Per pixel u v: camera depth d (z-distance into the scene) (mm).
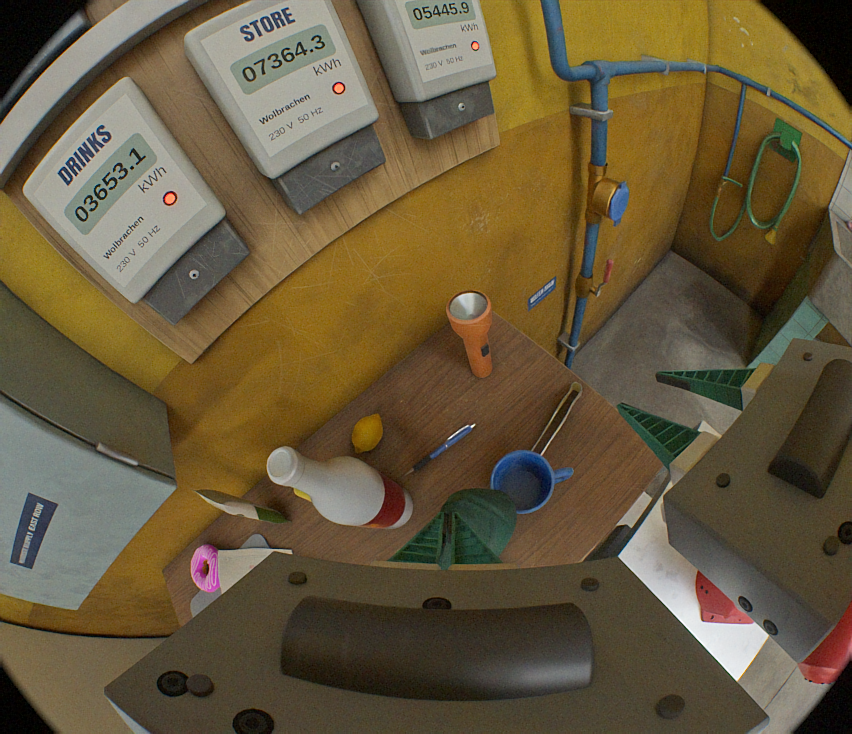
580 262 835
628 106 485
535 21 252
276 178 236
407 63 206
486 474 478
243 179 244
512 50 286
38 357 149
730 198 920
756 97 411
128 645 547
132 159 131
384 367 607
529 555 403
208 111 173
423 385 582
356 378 577
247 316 365
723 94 547
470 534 155
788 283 853
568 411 464
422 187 396
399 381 600
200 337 322
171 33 90
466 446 508
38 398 136
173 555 533
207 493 393
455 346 603
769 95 330
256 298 343
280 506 541
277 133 196
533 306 819
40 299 156
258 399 460
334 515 317
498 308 720
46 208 95
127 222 160
